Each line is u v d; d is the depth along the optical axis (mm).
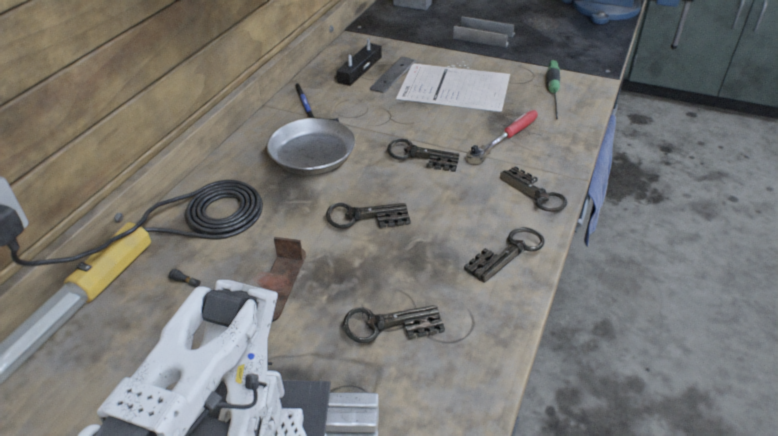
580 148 1115
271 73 1242
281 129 1116
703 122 2747
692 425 1667
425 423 718
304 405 685
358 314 839
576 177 1055
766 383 1760
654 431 1656
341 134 1124
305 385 704
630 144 2631
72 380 768
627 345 1864
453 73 1322
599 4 1516
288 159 1085
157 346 463
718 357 1828
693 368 1801
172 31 988
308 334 815
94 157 904
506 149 1116
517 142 1132
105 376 772
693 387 1754
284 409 662
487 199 1014
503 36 1387
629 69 2911
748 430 1654
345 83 1290
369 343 803
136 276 897
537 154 1104
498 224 969
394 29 1480
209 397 451
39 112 802
